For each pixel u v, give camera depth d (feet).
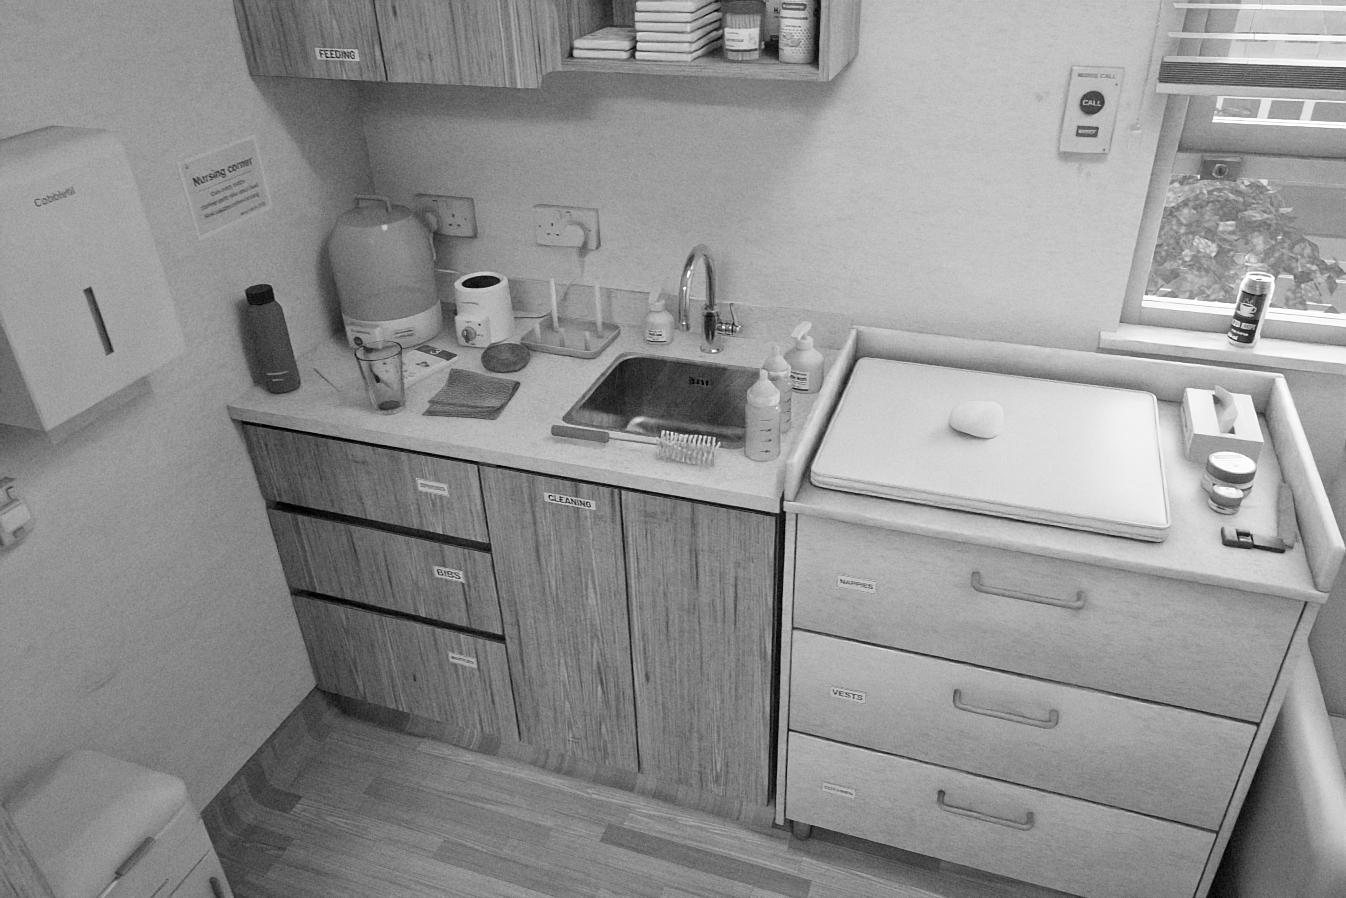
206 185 6.137
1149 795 5.647
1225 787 5.446
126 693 6.138
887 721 6.030
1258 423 5.675
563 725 7.170
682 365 6.959
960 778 6.063
